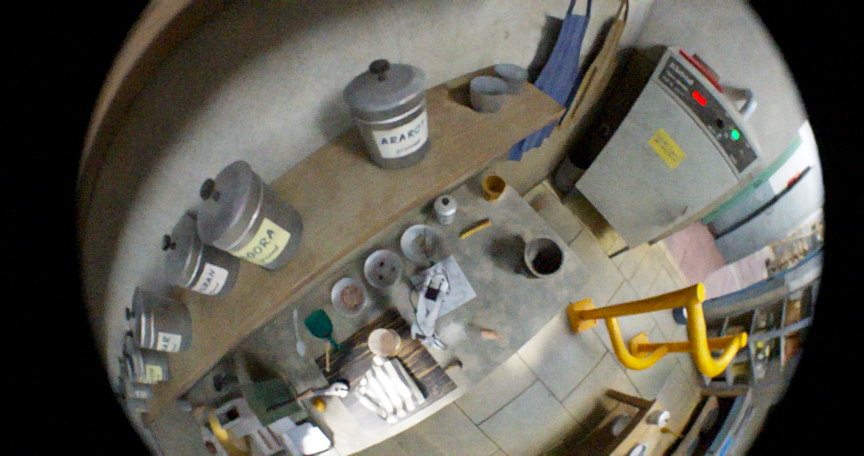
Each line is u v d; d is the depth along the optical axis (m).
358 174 0.351
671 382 1.136
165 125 0.118
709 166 0.573
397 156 0.320
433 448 1.131
